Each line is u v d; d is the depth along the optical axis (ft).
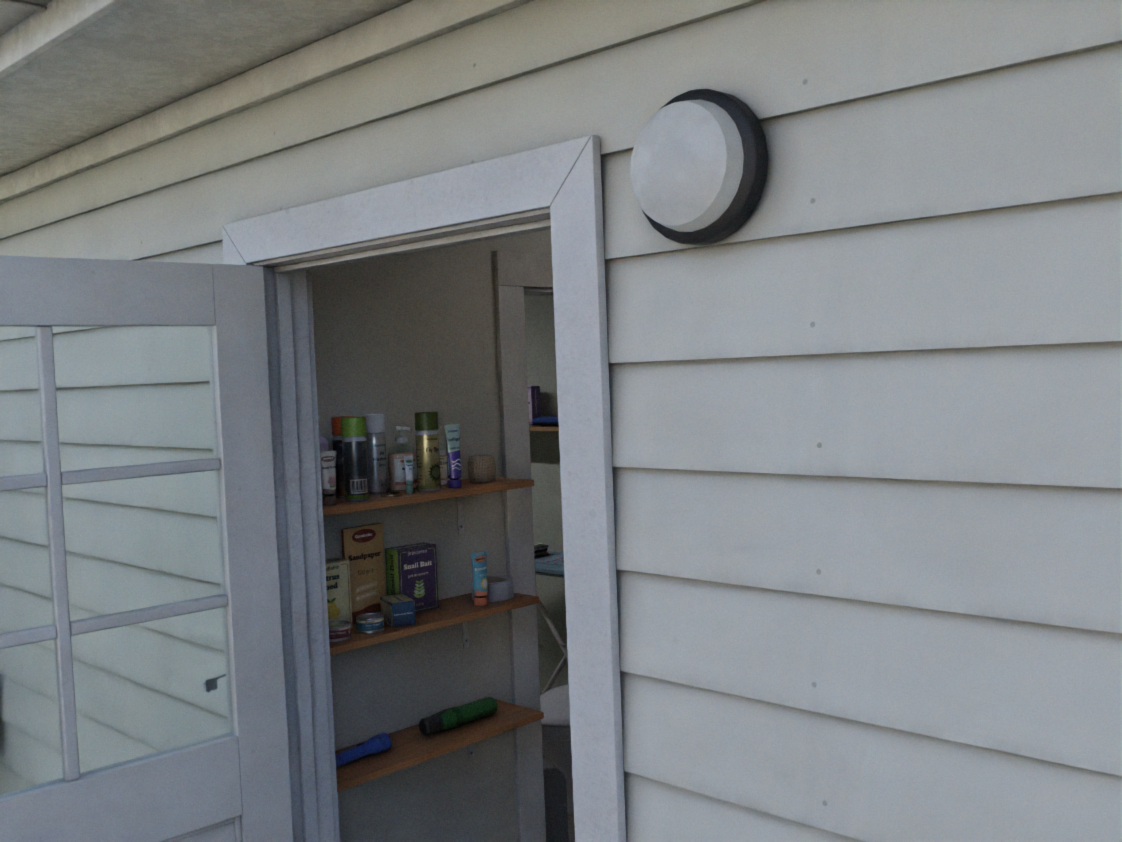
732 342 4.696
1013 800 3.977
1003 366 3.923
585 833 5.396
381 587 9.167
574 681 5.387
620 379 5.192
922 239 4.107
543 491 18.725
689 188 4.465
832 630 4.467
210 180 7.765
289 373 7.480
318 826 7.697
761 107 4.523
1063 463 3.766
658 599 5.103
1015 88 3.833
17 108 7.880
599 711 5.281
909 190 4.101
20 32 6.420
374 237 6.301
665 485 5.040
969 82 3.951
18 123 8.323
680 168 4.476
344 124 6.544
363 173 6.468
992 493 3.981
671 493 5.014
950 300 4.023
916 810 4.235
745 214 4.537
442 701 9.827
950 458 4.050
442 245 6.250
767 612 4.687
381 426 9.020
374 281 9.280
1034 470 3.834
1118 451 3.643
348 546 8.930
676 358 4.905
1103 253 3.654
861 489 4.348
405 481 9.219
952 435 4.047
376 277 9.295
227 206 7.582
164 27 6.243
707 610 4.906
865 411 4.298
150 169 8.337
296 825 7.568
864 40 4.201
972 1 3.905
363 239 6.376
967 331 3.974
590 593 5.277
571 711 5.414
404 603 8.811
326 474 8.344
